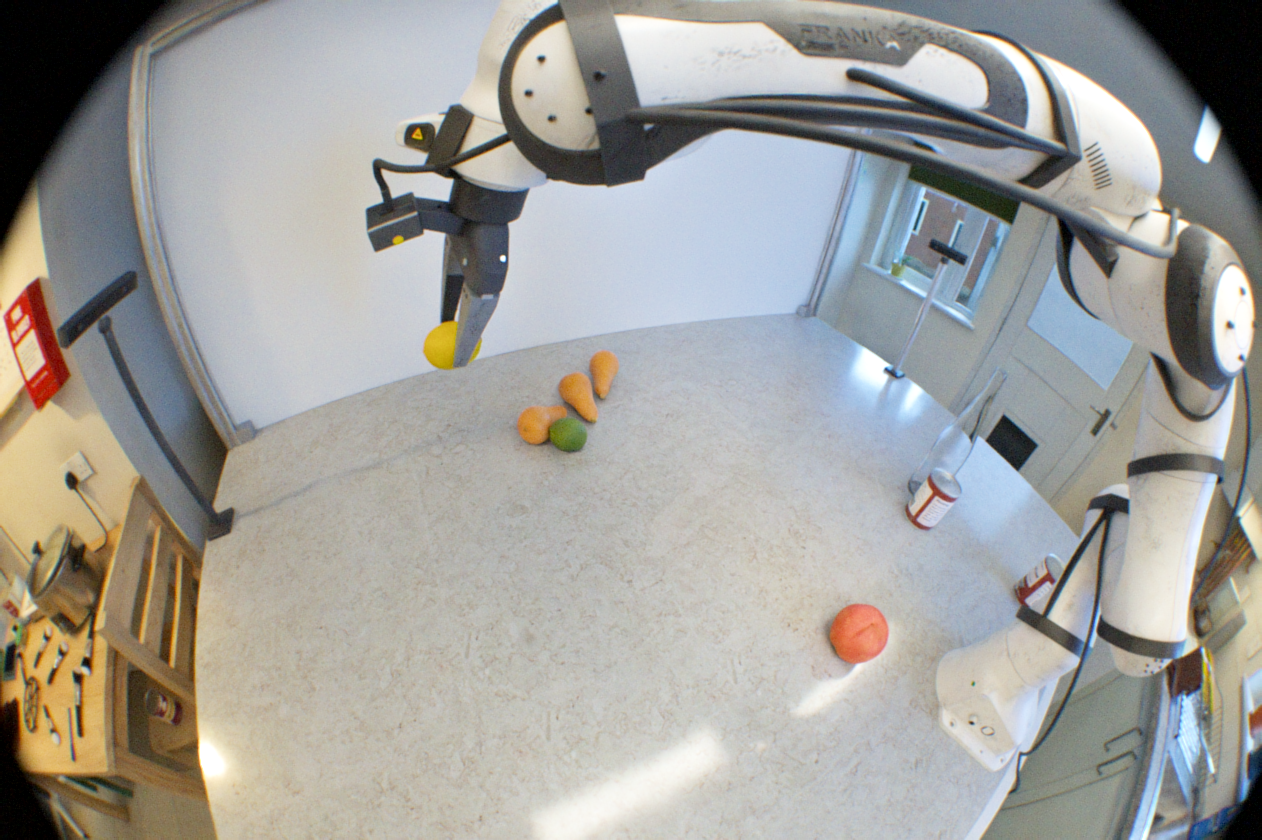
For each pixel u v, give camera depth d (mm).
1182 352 79
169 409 707
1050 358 1414
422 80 411
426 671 427
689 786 375
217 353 511
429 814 310
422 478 640
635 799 360
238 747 279
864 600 567
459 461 677
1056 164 87
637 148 129
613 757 392
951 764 377
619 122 112
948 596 580
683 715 434
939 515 643
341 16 218
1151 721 312
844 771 386
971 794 339
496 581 530
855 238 2137
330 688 380
